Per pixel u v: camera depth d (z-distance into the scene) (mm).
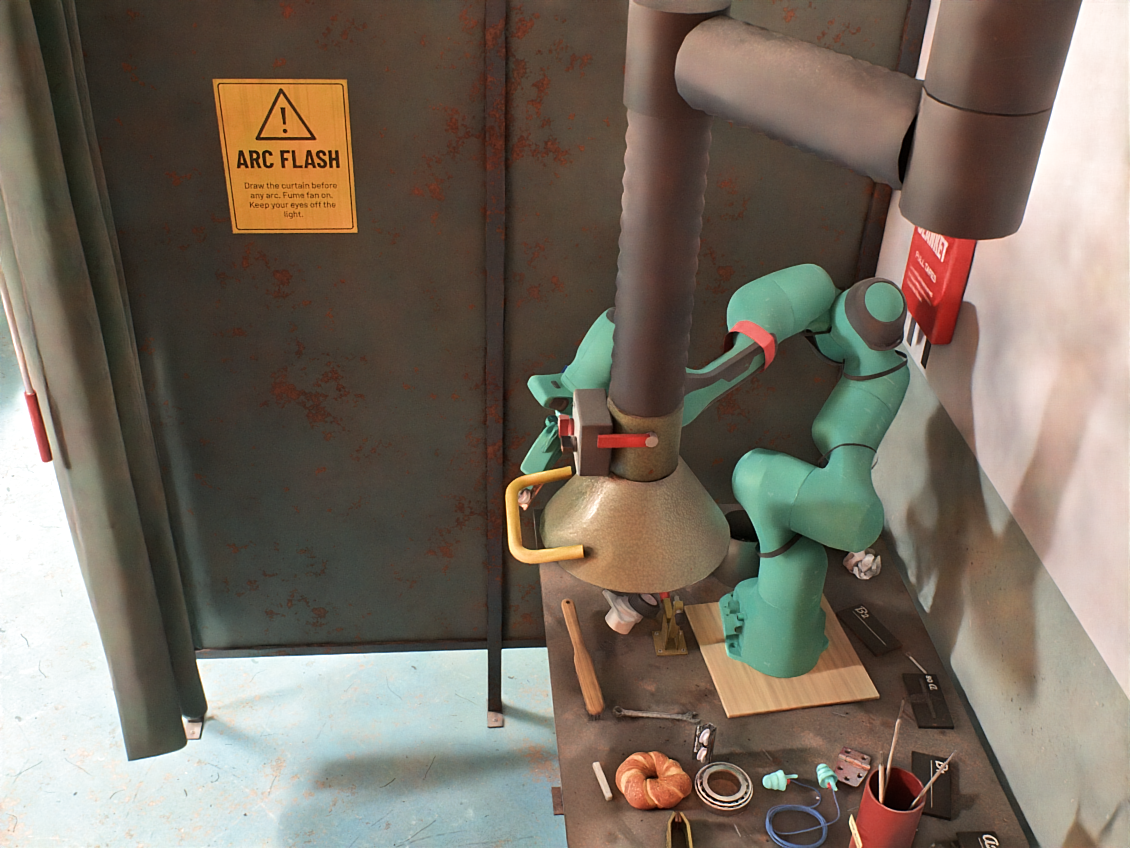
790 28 2161
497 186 2273
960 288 2016
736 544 2187
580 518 1623
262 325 2421
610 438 1530
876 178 1127
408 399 2549
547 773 2938
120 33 2075
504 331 2473
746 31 1218
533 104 2204
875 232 2391
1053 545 1739
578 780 1864
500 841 2771
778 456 1917
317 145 2216
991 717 1955
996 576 1927
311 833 2774
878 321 1906
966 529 2037
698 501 1635
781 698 2008
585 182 2300
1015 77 976
